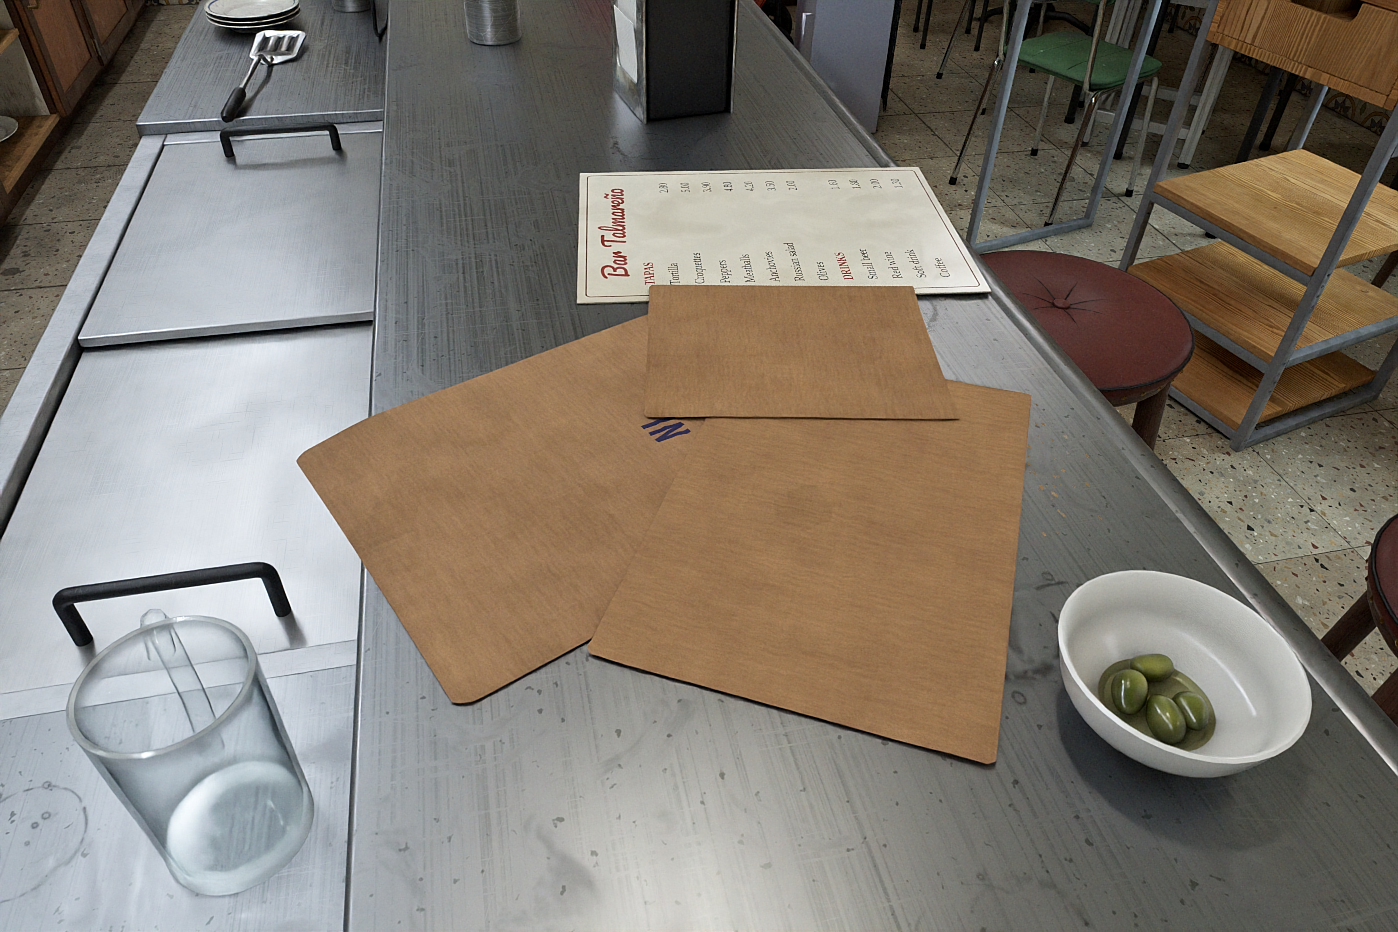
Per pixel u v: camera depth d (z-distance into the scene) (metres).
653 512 0.526
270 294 1.054
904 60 4.300
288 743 0.619
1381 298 2.341
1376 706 0.445
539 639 0.458
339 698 0.646
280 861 0.561
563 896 0.369
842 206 0.804
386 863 0.377
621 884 0.373
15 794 0.588
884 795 0.404
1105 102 3.681
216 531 0.803
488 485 0.539
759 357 0.635
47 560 0.774
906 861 0.382
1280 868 0.384
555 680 0.443
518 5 1.090
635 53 0.908
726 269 0.722
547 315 0.674
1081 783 0.410
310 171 1.286
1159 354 1.251
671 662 0.449
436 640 0.456
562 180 0.836
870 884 0.375
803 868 0.379
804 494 0.537
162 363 0.979
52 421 0.906
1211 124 3.824
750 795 0.402
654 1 0.866
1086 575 0.501
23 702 0.655
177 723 0.628
